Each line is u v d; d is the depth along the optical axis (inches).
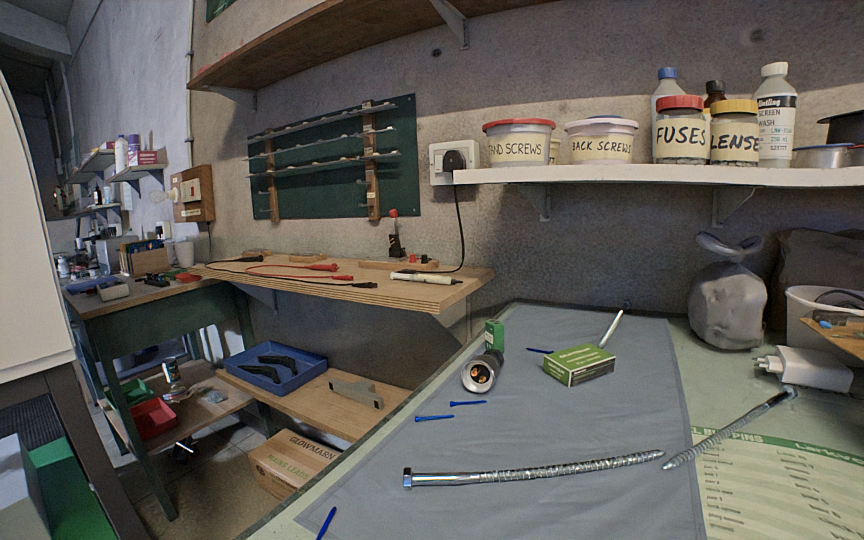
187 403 47.70
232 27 41.73
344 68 33.81
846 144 11.58
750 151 14.35
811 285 17.06
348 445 46.37
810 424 10.71
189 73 48.42
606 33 22.03
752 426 11.30
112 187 81.53
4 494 24.42
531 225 28.22
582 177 16.68
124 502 20.04
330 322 42.34
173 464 48.22
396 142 32.42
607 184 24.69
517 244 29.13
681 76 20.29
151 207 65.50
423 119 30.84
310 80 36.33
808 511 7.63
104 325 32.44
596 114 23.92
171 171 57.35
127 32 62.99
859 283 15.84
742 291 15.90
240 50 28.89
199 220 50.85
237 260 40.18
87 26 77.12
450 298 23.22
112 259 54.57
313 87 36.31
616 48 21.99
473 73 27.70
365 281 27.91
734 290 16.47
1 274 14.32
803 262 17.10
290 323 46.50
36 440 48.84
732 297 16.32
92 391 60.48
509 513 9.16
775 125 15.68
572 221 26.55
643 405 13.58
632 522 8.07
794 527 7.27
